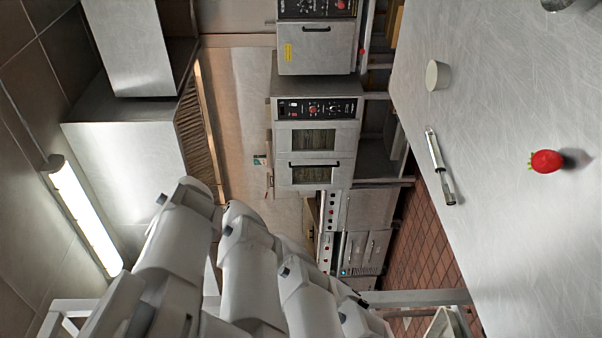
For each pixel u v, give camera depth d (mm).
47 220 2396
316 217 4199
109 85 2930
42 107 2368
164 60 2490
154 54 2458
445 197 746
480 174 652
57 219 2503
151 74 2555
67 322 800
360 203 3708
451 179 770
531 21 504
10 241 2065
